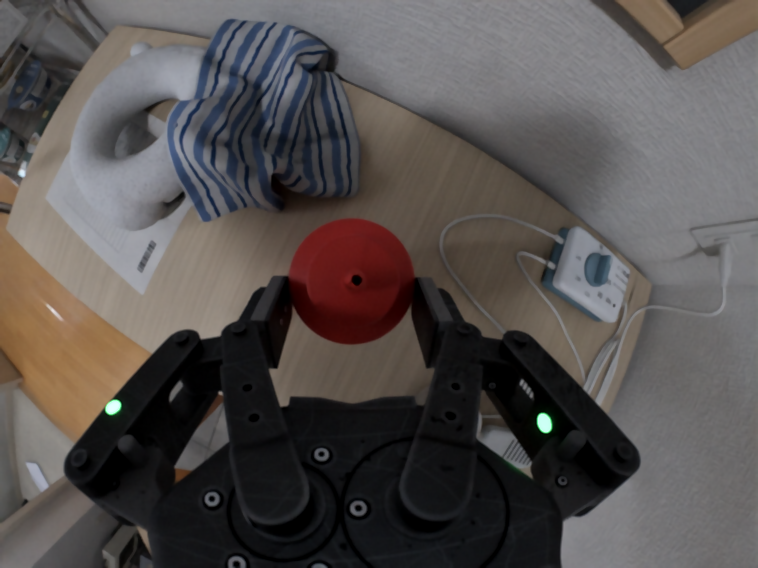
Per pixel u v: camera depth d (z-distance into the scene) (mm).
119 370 1070
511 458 284
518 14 137
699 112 111
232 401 57
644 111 147
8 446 812
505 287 305
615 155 209
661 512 188
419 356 292
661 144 161
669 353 294
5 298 915
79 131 172
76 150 171
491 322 303
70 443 990
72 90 225
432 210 294
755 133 81
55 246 231
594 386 326
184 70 199
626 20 95
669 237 251
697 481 168
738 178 121
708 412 199
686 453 202
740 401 161
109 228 245
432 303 110
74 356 1022
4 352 902
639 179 213
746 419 144
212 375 82
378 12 185
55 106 348
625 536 211
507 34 159
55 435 969
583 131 208
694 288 284
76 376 1021
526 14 134
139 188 189
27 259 959
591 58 138
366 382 285
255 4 203
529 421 76
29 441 913
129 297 250
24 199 217
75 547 535
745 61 53
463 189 299
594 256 269
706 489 151
